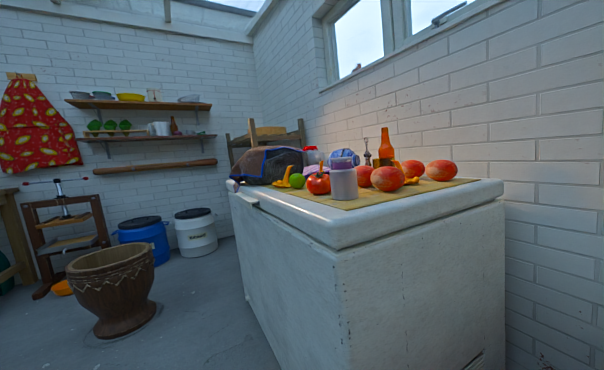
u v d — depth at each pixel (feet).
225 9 7.275
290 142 6.502
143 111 6.516
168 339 3.453
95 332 3.581
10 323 4.109
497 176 2.353
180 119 6.960
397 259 1.444
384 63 3.317
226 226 7.799
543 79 1.952
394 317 1.465
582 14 1.718
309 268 1.531
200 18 7.044
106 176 6.220
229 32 7.339
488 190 1.935
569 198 1.935
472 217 1.840
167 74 6.732
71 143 5.714
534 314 2.276
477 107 2.405
